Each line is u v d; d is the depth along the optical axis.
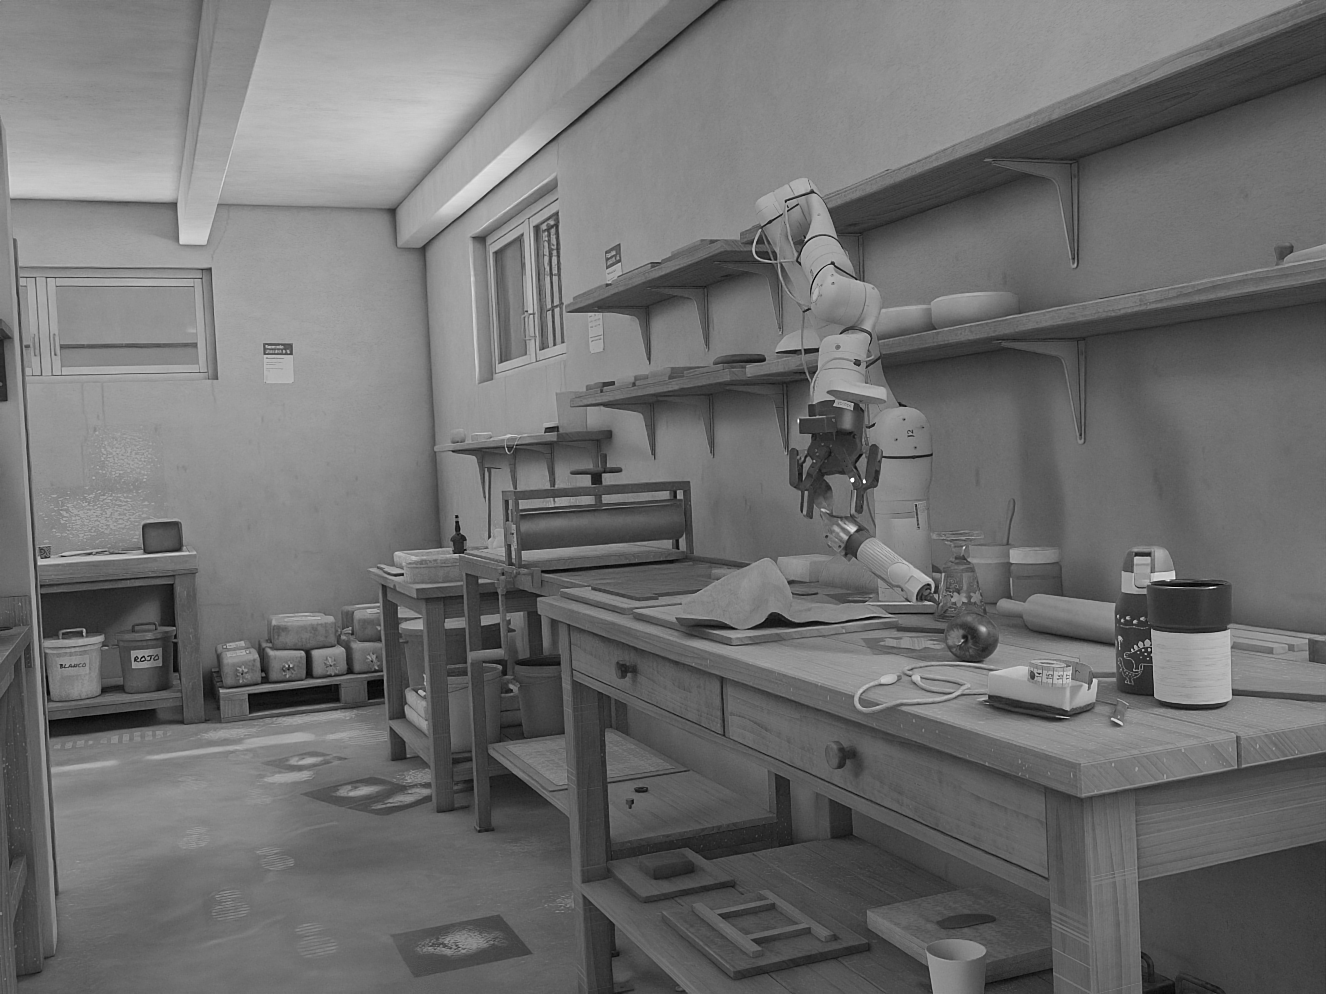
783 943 2.238
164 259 6.497
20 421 3.040
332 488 6.823
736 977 2.136
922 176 2.242
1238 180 1.859
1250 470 1.869
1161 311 1.760
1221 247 1.895
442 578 4.254
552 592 3.072
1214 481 1.933
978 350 2.363
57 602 6.325
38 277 6.352
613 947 2.906
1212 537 1.943
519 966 2.875
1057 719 1.312
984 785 1.342
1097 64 2.113
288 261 6.727
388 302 6.926
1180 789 1.259
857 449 1.848
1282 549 1.824
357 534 6.874
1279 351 1.810
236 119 4.270
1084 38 2.138
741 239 2.878
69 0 3.704
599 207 4.374
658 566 3.403
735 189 3.392
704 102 3.541
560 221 4.777
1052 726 1.282
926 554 2.191
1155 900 2.099
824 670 1.665
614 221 4.248
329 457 6.815
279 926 3.202
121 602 6.436
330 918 3.242
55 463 6.316
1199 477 1.960
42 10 3.772
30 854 2.969
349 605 6.862
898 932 2.233
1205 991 2.008
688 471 3.792
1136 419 2.077
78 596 6.361
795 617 2.034
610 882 2.657
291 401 6.739
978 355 2.456
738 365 3.033
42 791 3.060
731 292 3.451
